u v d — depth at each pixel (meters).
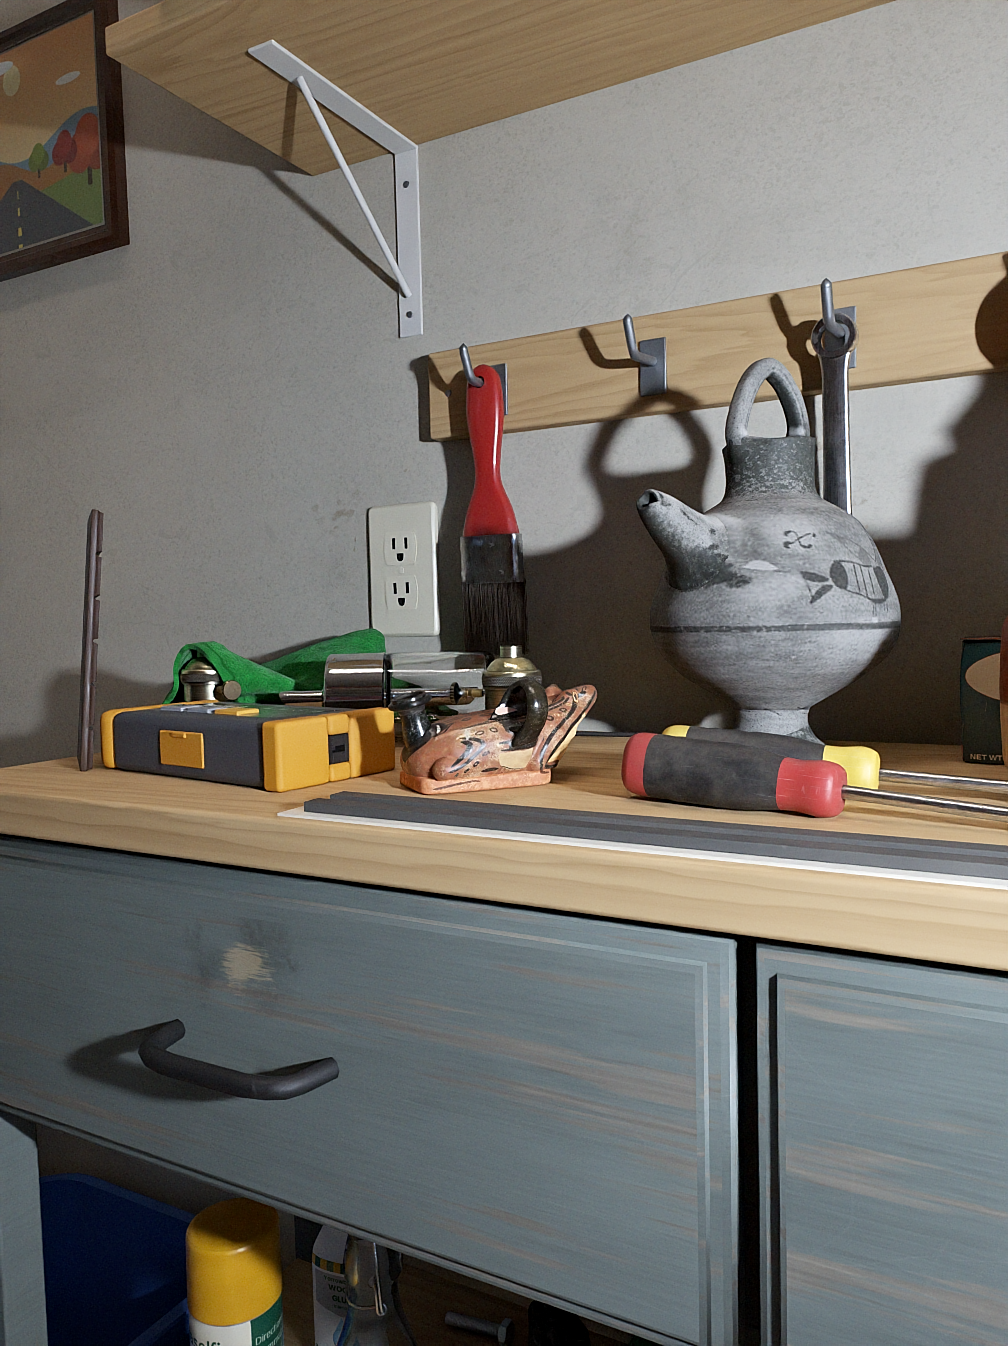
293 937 0.443
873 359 0.637
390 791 0.506
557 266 0.759
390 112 0.757
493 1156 0.399
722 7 0.635
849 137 0.652
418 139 0.801
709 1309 0.361
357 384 0.856
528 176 0.766
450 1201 0.411
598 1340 0.767
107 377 1.006
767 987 0.344
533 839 0.387
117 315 0.993
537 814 0.414
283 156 0.825
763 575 0.516
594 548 0.759
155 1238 0.985
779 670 0.524
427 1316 0.798
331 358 0.868
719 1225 0.359
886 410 0.652
